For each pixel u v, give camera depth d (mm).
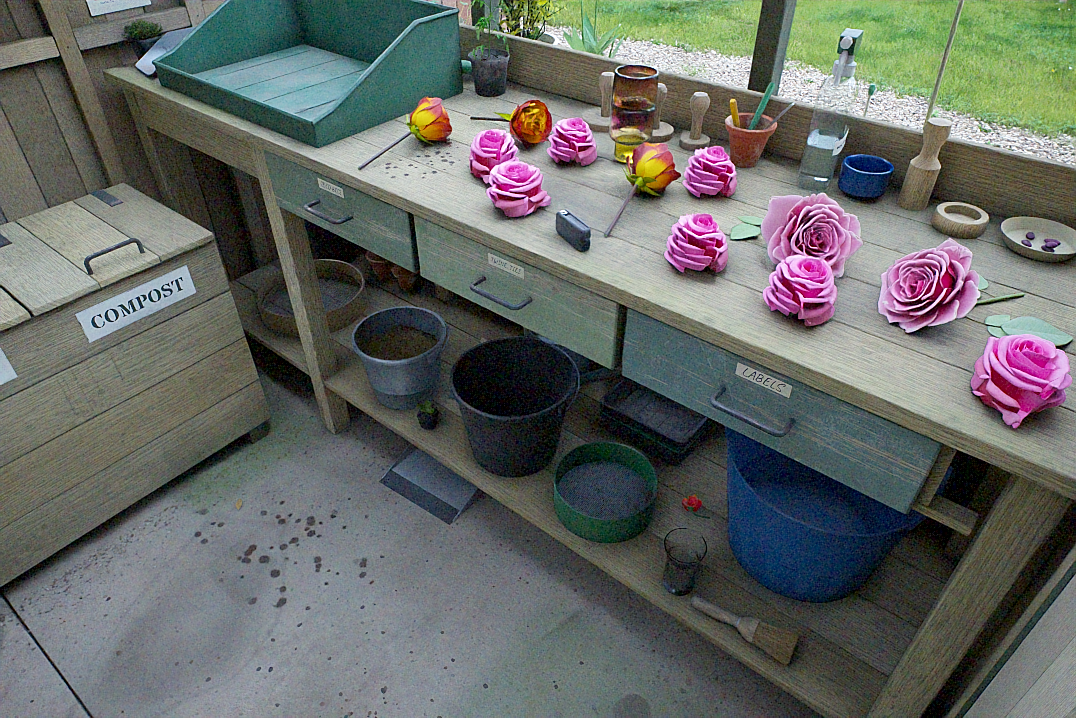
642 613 1585
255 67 1749
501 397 1747
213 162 2109
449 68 1558
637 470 1619
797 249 999
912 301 917
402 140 1409
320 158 1345
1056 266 1041
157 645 1531
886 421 843
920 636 999
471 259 1197
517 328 2070
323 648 1524
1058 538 1034
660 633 1548
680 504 1570
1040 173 1091
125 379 1609
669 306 967
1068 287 998
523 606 1599
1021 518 815
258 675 1479
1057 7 5526
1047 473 743
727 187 1203
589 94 1546
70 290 1441
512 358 1698
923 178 1141
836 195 1218
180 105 1579
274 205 1584
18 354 1413
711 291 994
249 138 1457
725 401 990
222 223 2209
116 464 1676
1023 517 813
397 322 1859
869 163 1217
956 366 868
